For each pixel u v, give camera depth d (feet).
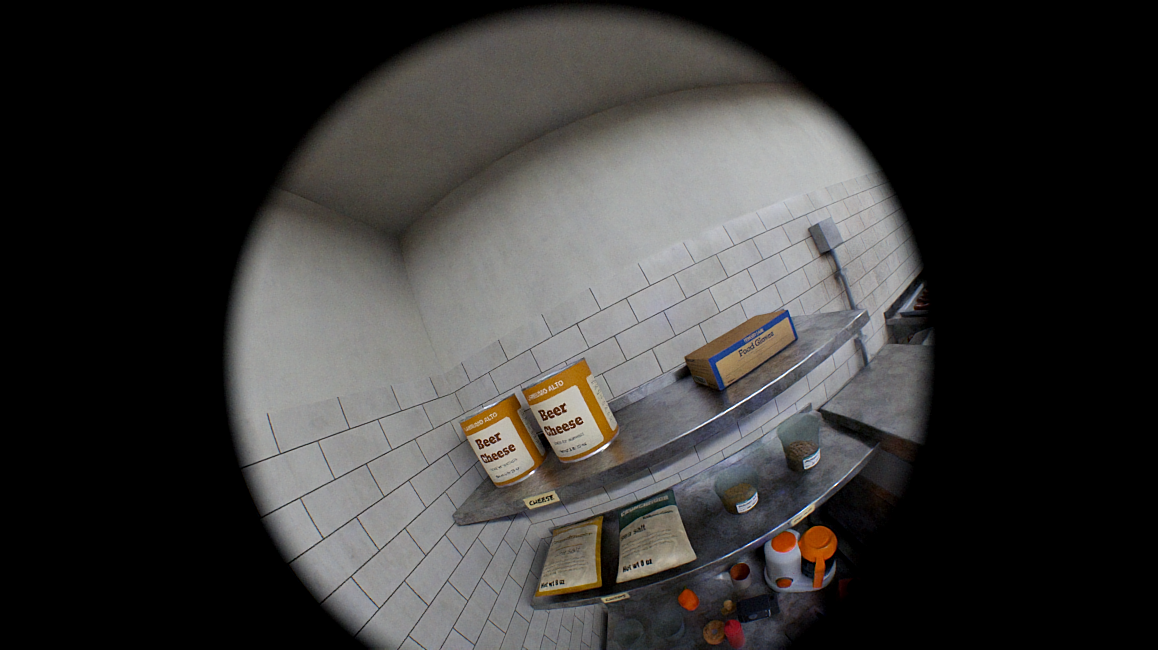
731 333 1.561
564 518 2.292
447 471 1.747
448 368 2.315
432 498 1.452
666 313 2.010
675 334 2.014
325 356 1.079
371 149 1.104
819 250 1.686
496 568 1.551
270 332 0.697
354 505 0.873
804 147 1.550
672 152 1.846
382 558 0.831
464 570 1.282
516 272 2.146
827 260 1.698
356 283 1.525
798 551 1.266
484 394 2.281
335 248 1.333
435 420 1.917
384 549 0.880
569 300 2.106
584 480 1.189
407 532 1.096
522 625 1.296
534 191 2.060
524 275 2.139
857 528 1.106
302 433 0.759
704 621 1.510
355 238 1.596
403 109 0.963
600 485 1.180
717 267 1.911
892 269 1.474
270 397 0.626
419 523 1.222
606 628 2.126
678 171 1.864
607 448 1.420
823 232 1.520
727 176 1.794
